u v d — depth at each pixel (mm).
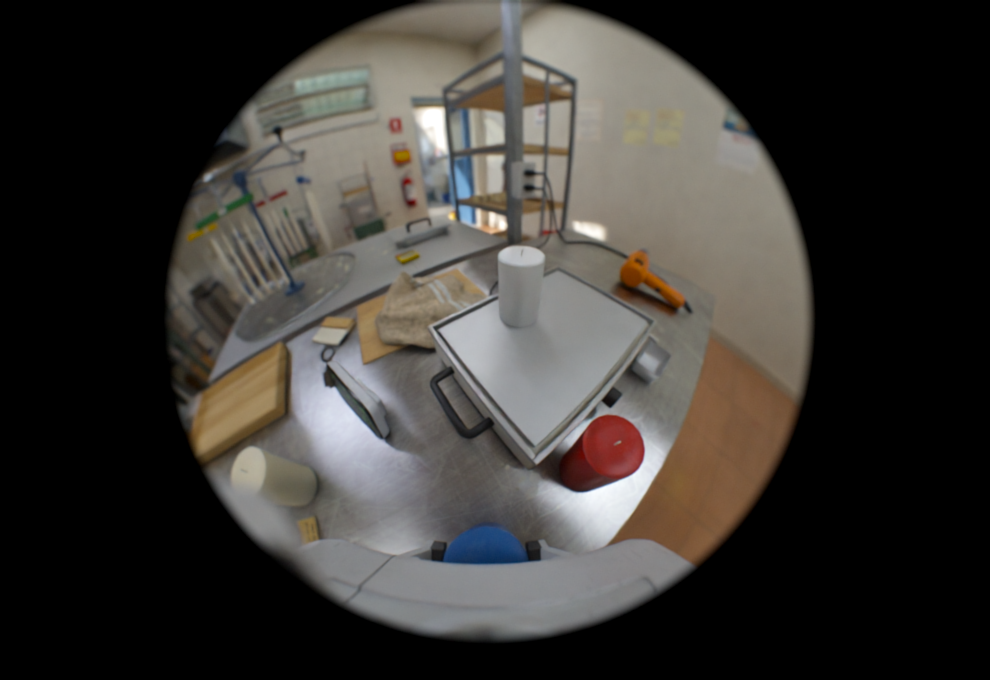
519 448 173
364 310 449
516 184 568
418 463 214
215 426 185
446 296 422
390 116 1639
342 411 263
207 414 197
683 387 255
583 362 237
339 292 531
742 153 538
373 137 1692
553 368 234
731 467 544
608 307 312
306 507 148
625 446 133
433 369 324
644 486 166
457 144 2692
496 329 288
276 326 424
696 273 1220
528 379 226
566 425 189
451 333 286
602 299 329
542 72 1247
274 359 328
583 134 1416
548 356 248
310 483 163
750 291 862
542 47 1039
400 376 315
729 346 1115
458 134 2532
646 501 589
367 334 387
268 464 117
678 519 477
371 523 152
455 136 2625
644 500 596
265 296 575
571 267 557
